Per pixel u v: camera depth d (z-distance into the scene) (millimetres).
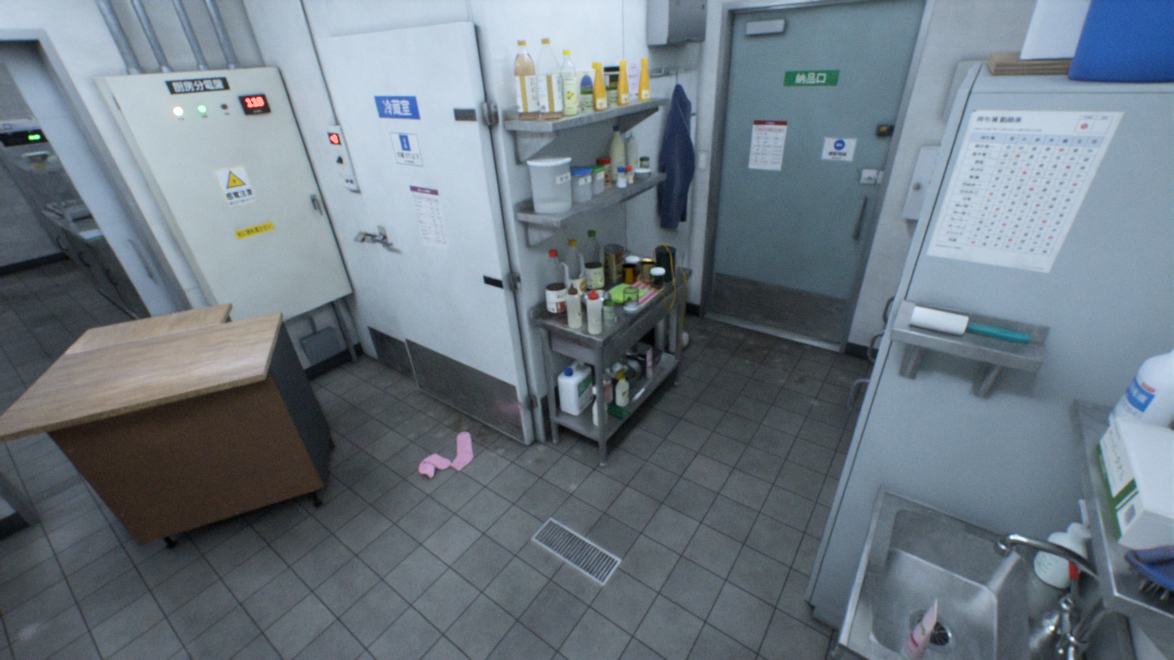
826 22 2644
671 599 1902
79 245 4134
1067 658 902
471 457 2623
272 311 2873
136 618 1950
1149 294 901
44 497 2547
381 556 2136
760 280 3533
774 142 3065
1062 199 913
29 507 2403
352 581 2040
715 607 1867
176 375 1919
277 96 2609
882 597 1223
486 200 1987
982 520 1274
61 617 1971
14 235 5563
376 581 2035
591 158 2379
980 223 1001
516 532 2207
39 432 1688
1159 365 830
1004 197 961
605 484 2423
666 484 2403
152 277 2657
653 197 2989
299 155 2771
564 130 2166
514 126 1845
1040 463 1133
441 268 2399
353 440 2806
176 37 2361
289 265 2883
